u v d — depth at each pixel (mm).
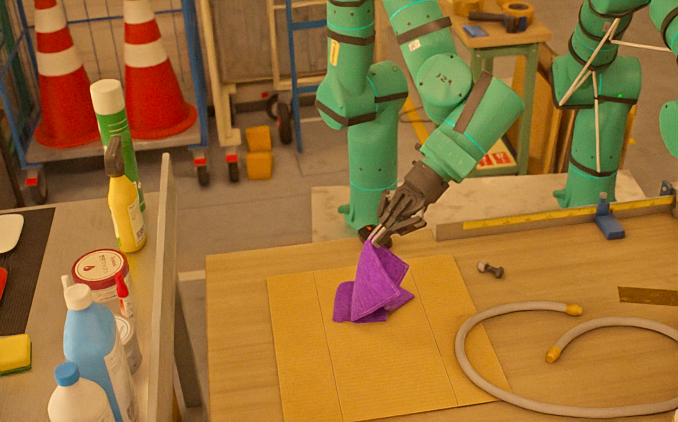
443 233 1761
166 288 1503
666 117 1325
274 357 1496
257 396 1416
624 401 1364
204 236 3190
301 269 1711
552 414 1350
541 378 1420
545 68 3199
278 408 1391
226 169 3610
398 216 1454
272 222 3249
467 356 1468
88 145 3354
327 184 3467
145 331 1496
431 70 1444
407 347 1495
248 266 1728
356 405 1383
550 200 2151
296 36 3776
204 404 2258
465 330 1504
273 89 4013
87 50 3756
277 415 1378
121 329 1392
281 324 1564
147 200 1871
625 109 1915
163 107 3362
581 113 1987
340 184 3462
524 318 1552
